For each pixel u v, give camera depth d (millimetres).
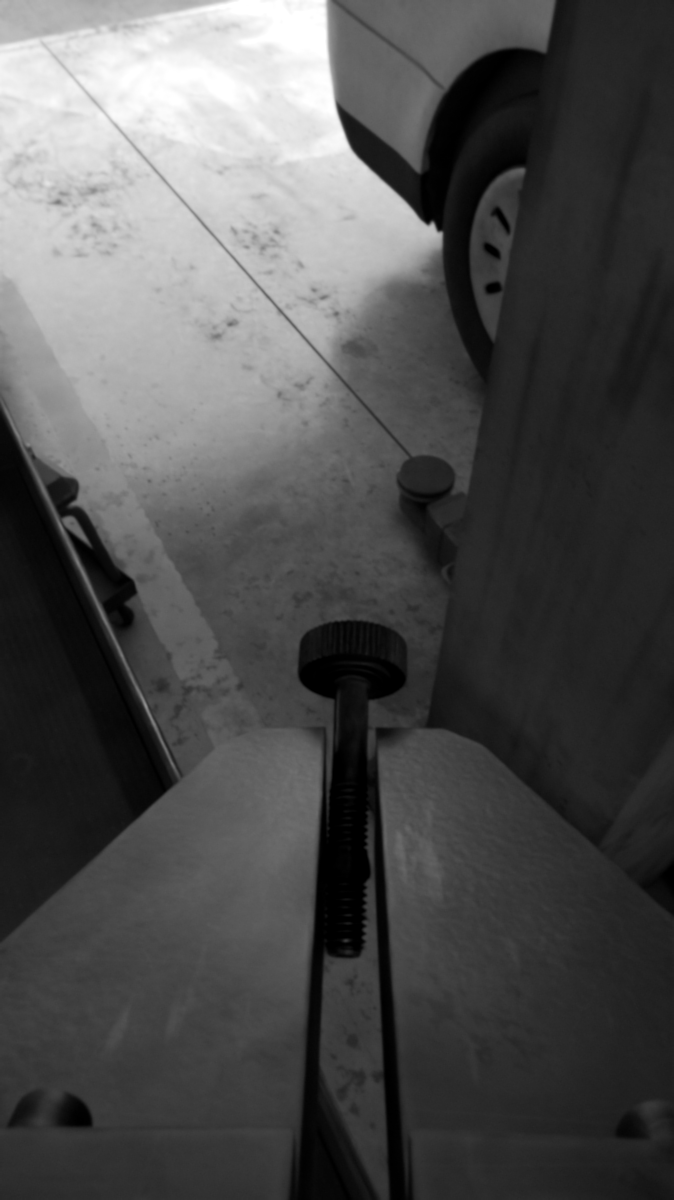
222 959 77
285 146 2935
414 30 1777
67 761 505
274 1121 61
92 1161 52
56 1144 53
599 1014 71
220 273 2436
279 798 104
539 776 927
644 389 559
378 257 2480
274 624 1647
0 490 650
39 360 2186
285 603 1679
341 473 1911
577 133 527
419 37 1770
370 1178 310
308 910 84
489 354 2002
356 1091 1152
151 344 2225
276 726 1505
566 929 81
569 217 561
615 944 79
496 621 877
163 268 2456
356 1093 1150
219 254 2501
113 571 1524
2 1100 64
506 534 790
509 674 897
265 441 1982
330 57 2144
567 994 73
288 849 94
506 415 715
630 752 744
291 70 3346
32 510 636
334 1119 321
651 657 664
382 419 2026
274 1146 52
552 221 576
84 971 76
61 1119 55
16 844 473
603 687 743
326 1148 383
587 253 558
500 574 830
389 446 1966
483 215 1829
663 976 75
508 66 1698
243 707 1530
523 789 106
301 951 78
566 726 829
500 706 948
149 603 1682
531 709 883
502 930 81
